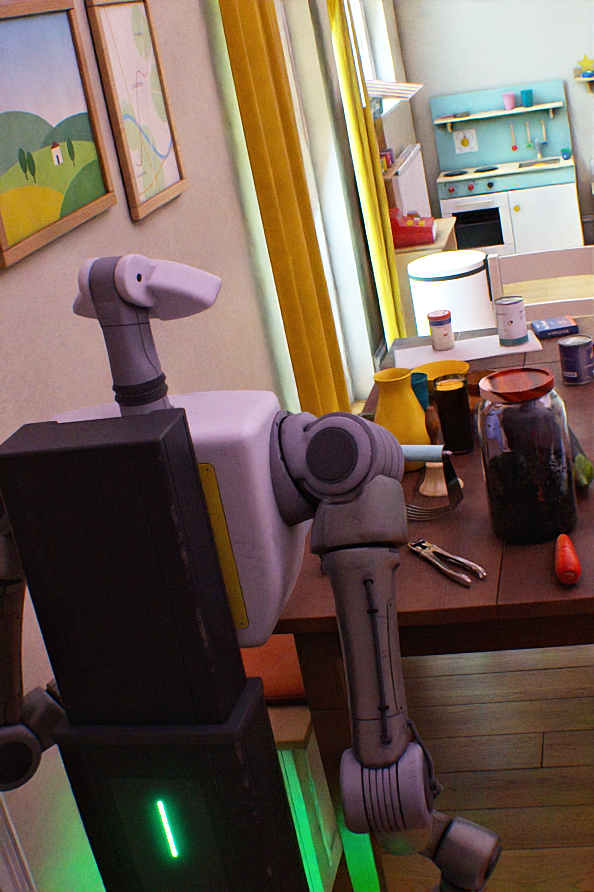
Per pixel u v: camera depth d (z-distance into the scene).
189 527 1.334
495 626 1.940
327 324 3.784
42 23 2.295
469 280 4.664
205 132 3.274
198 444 1.396
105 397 2.473
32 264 2.206
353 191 5.184
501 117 7.035
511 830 2.489
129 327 1.440
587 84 6.790
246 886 1.457
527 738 2.783
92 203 2.441
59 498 1.326
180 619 1.348
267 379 3.629
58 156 2.323
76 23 2.430
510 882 2.340
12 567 1.594
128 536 1.324
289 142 3.596
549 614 1.846
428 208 6.691
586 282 6.403
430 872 2.416
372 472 1.412
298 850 1.550
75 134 2.409
